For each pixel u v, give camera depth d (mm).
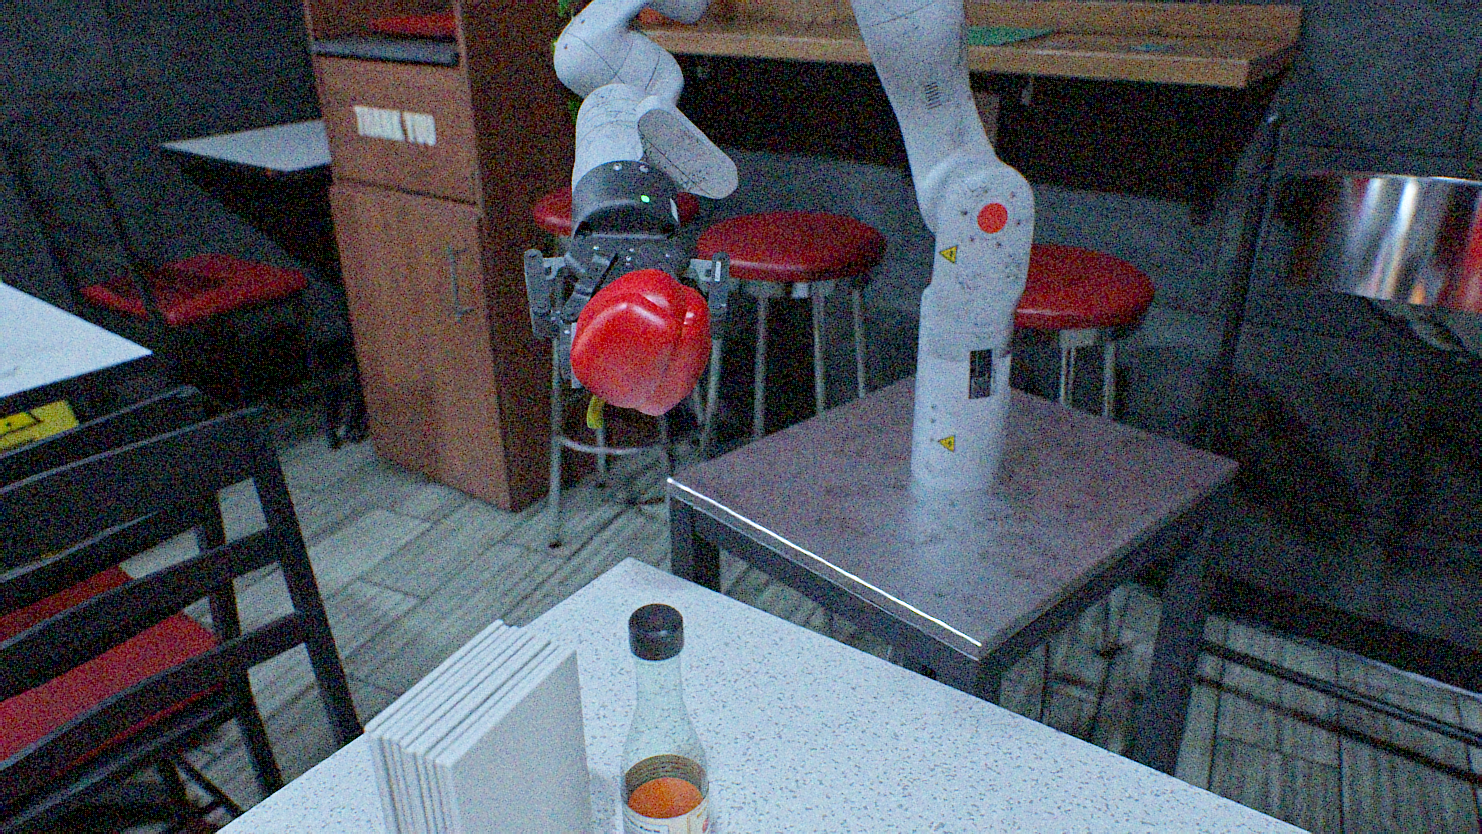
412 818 467
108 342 1386
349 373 3289
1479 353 1253
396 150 2286
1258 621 2019
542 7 2172
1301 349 1811
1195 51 1550
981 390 1048
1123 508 1055
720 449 2139
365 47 2202
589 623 802
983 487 1100
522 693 475
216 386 3039
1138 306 1516
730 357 2617
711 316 680
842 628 2045
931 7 905
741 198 2427
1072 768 655
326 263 3228
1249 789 1647
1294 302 1792
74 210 2266
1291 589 1964
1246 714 1802
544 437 2486
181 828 1389
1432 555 1797
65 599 1330
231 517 2482
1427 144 1603
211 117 2846
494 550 2328
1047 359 2103
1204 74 1483
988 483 1101
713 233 1838
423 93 2166
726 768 661
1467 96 1553
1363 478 1822
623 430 2713
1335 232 1214
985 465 1089
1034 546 994
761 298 2022
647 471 2654
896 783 647
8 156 2340
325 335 3285
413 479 2639
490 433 2398
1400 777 1664
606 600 830
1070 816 620
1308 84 1670
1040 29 1862
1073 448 1178
